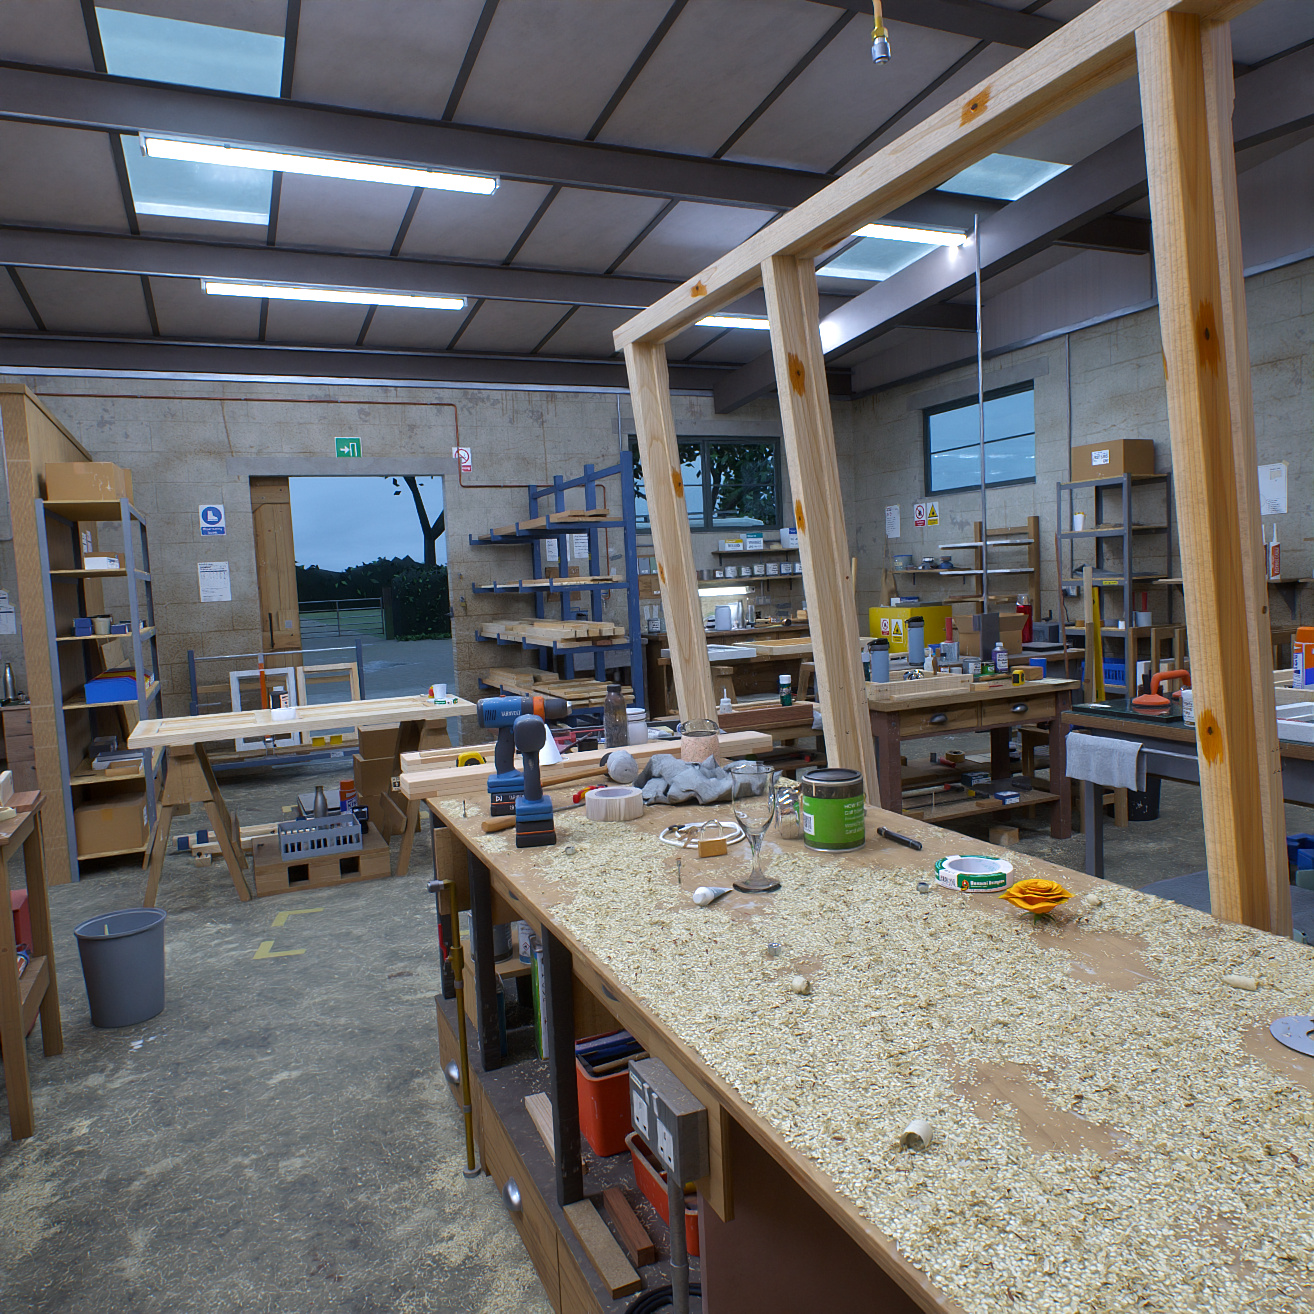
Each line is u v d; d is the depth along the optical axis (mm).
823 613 2147
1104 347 7005
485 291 6457
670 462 2806
